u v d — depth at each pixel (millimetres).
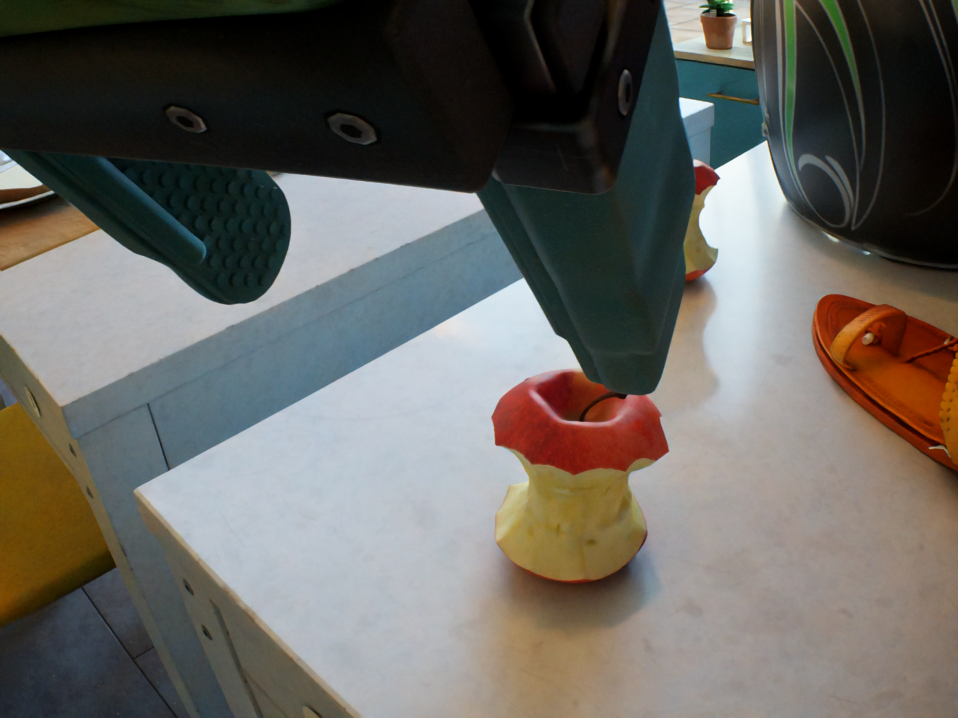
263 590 305
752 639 248
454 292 633
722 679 236
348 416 402
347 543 323
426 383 419
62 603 1307
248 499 355
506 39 62
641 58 76
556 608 278
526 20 60
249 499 355
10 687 1139
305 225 635
